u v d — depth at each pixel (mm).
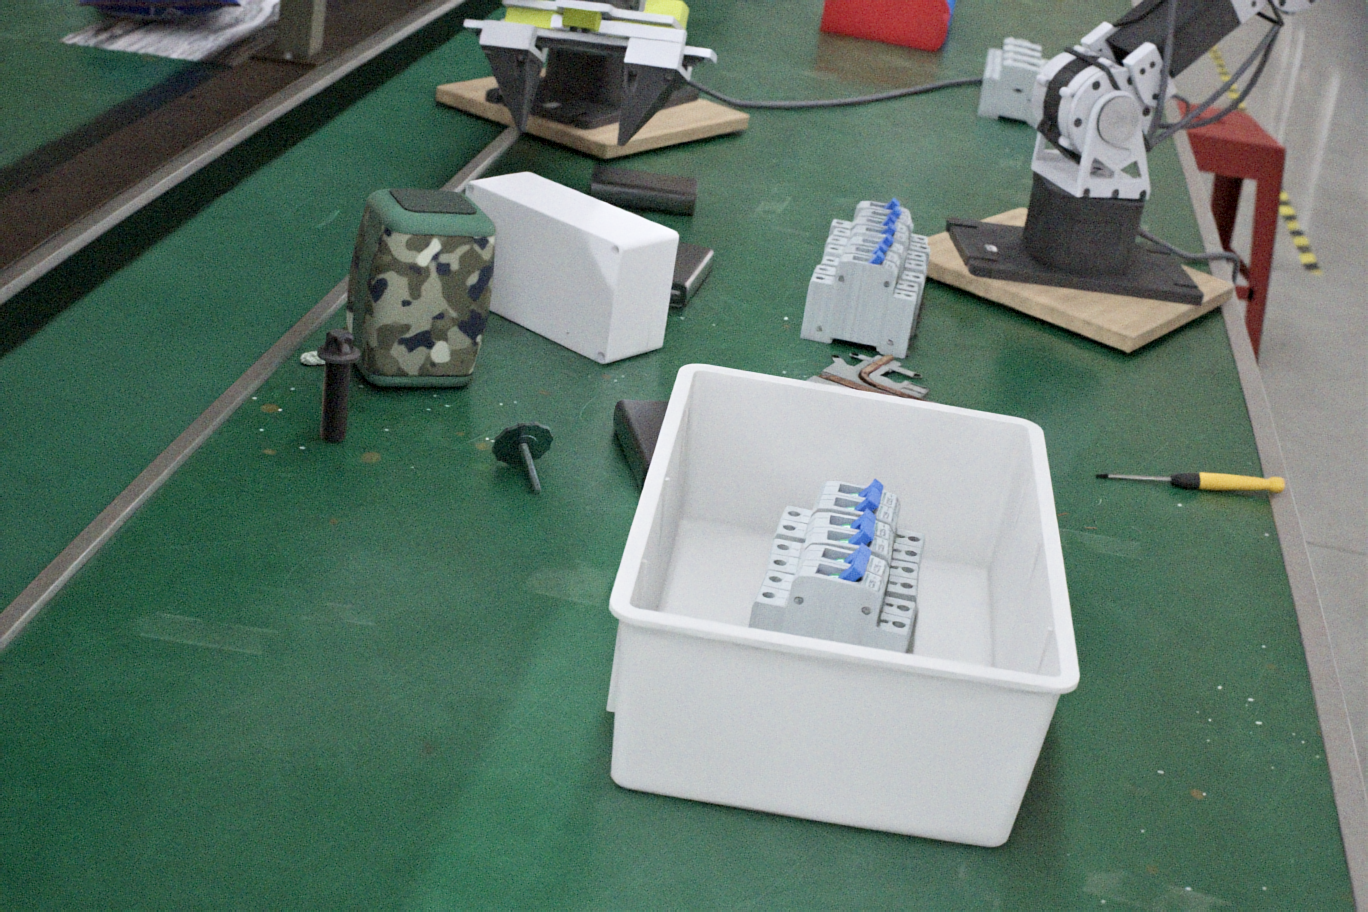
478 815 842
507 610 1011
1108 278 1583
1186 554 1185
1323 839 905
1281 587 1160
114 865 766
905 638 942
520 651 976
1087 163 1543
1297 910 847
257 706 893
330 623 973
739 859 839
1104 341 1506
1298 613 1127
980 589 1097
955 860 858
